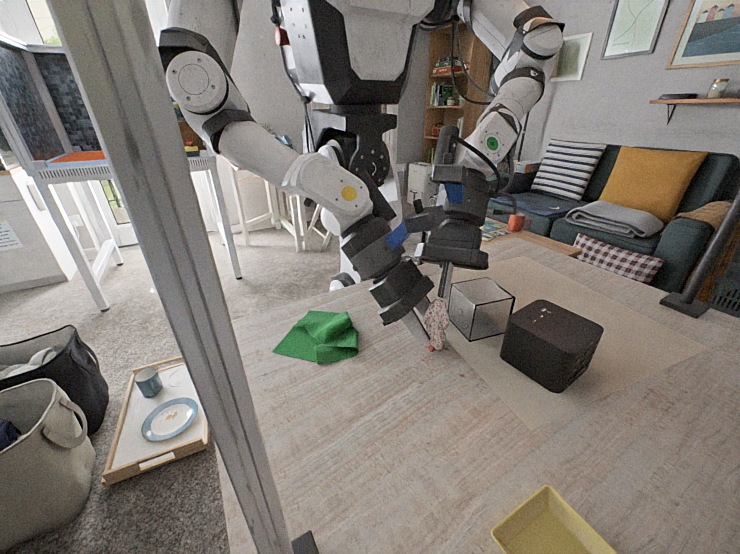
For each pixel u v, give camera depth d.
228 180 2.847
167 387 1.341
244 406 0.145
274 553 0.214
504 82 0.595
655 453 0.362
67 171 1.537
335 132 0.776
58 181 1.562
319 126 0.727
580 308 0.621
